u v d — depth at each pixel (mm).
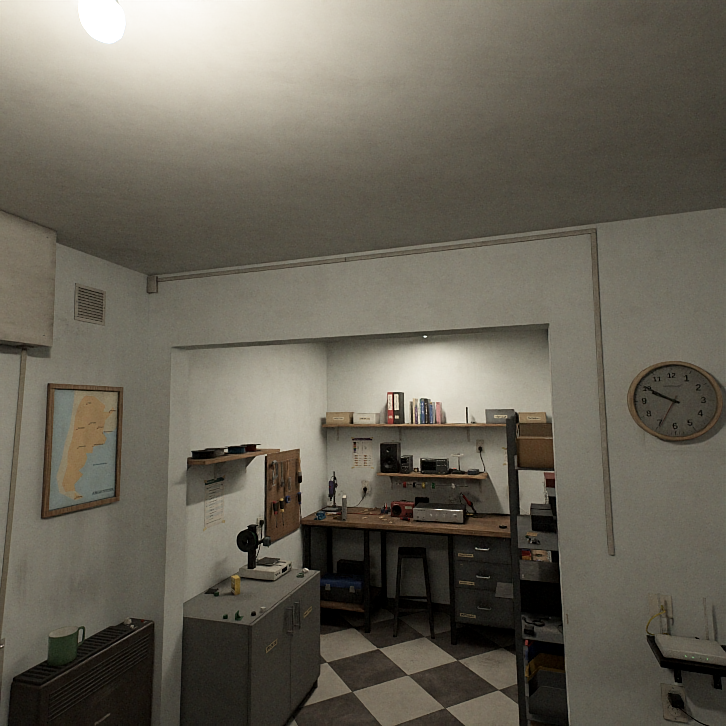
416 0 934
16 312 1892
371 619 4443
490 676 3494
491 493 4534
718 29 1026
